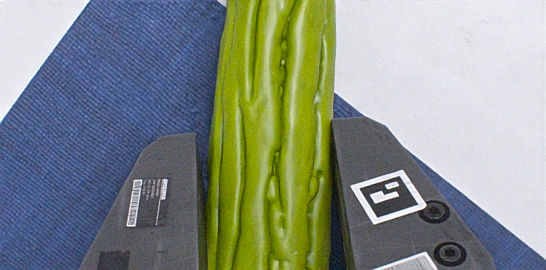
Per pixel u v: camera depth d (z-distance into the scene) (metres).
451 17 0.331
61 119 0.342
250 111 0.299
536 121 0.330
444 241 0.270
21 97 0.343
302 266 0.300
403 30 0.333
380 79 0.334
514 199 0.331
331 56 0.308
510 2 0.329
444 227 0.274
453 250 0.267
